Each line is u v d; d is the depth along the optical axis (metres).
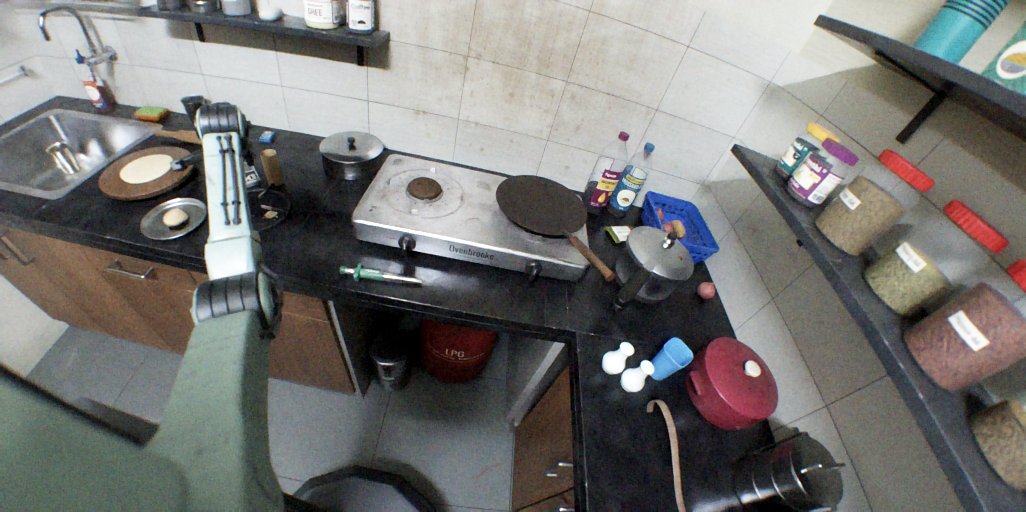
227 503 0.184
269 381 1.302
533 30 0.868
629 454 0.640
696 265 1.118
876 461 0.504
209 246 0.425
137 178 0.744
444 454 1.300
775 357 0.789
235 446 0.214
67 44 0.829
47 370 1.031
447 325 1.197
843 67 0.694
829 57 0.735
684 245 1.023
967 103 0.392
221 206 0.453
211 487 0.188
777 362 0.780
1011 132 0.364
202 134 0.479
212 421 0.231
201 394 0.256
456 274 0.847
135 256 0.699
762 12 0.776
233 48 0.892
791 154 0.666
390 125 1.089
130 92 0.972
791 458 0.532
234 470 0.201
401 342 1.296
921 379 0.348
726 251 1.049
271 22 0.763
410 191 0.852
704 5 0.784
